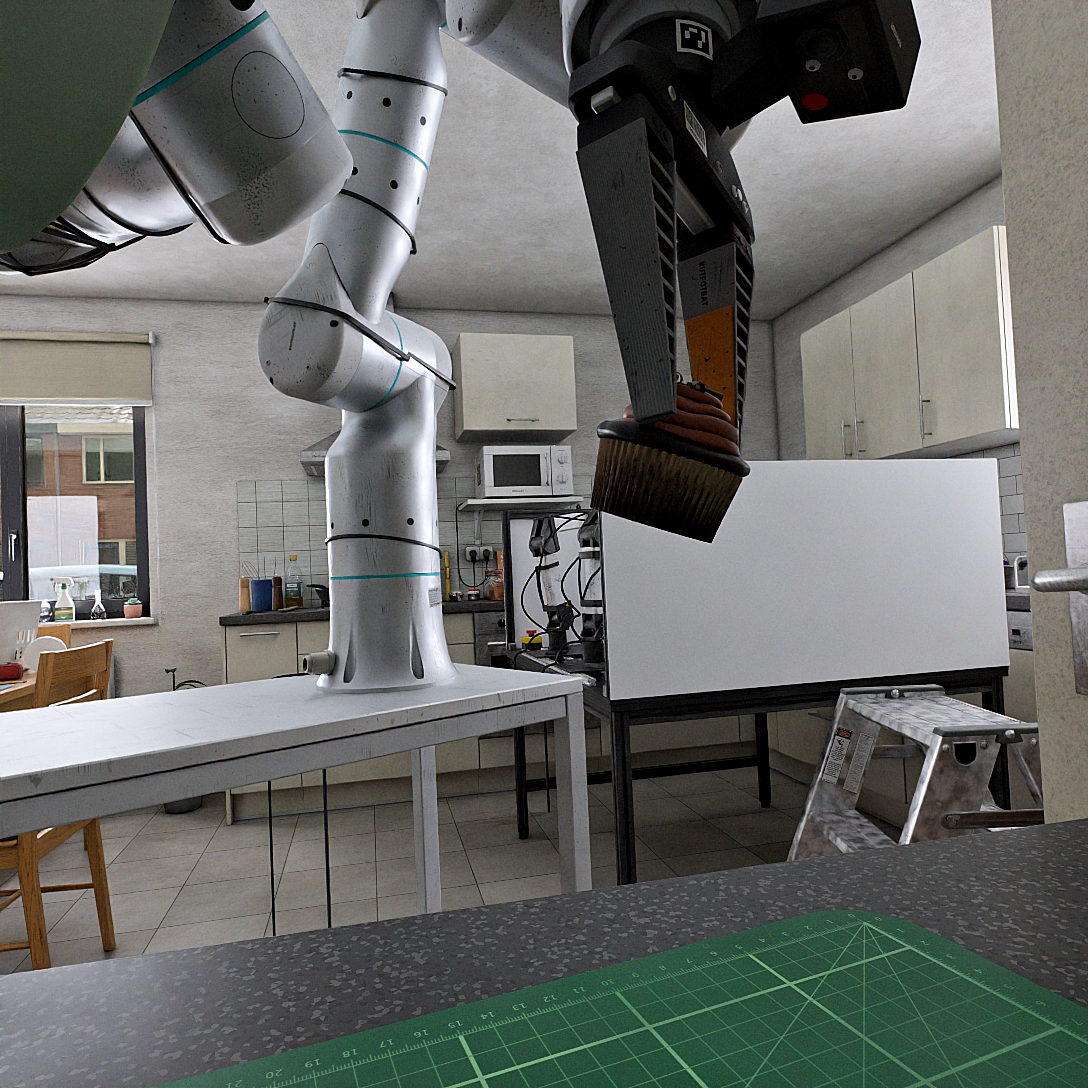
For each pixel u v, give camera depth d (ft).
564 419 13.023
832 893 0.998
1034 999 0.727
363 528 2.649
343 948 0.909
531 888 8.225
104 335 12.358
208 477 12.805
